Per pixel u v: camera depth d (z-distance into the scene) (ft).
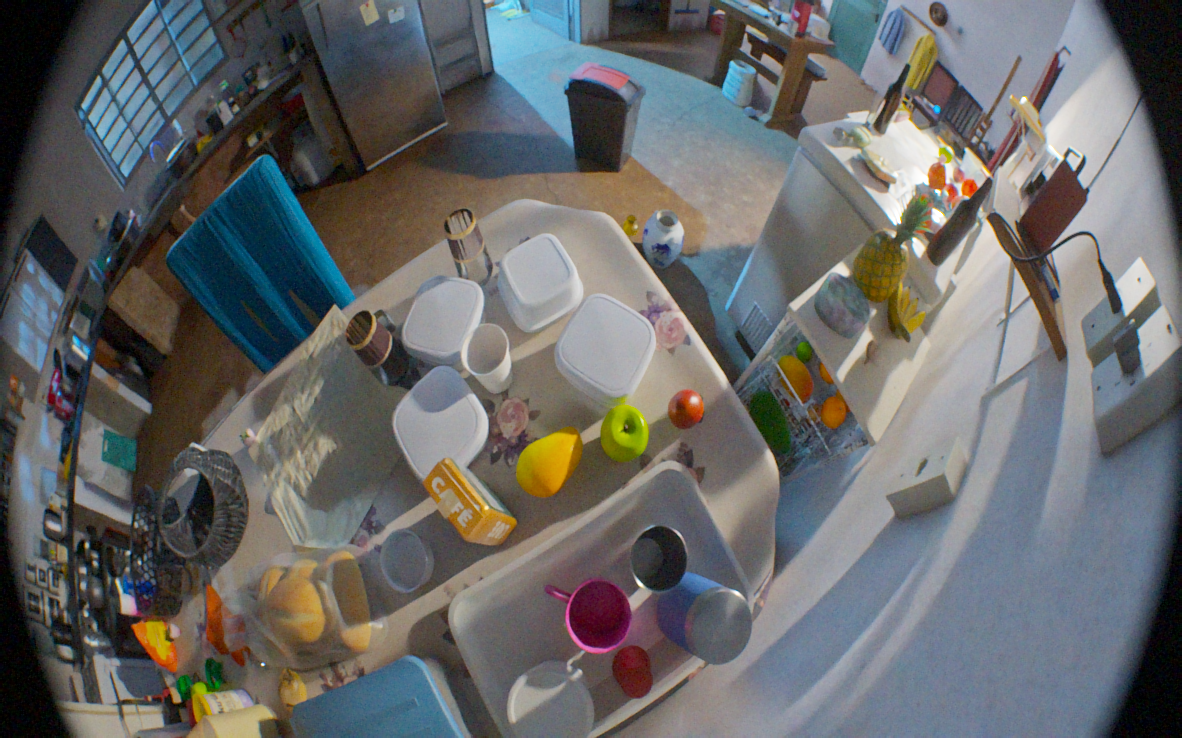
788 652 1.068
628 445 1.630
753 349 4.798
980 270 2.134
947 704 0.298
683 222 5.992
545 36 9.689
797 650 1.032
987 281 1.761
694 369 1.991
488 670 1.407
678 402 1.716
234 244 1.754
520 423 1.900
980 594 0.420
